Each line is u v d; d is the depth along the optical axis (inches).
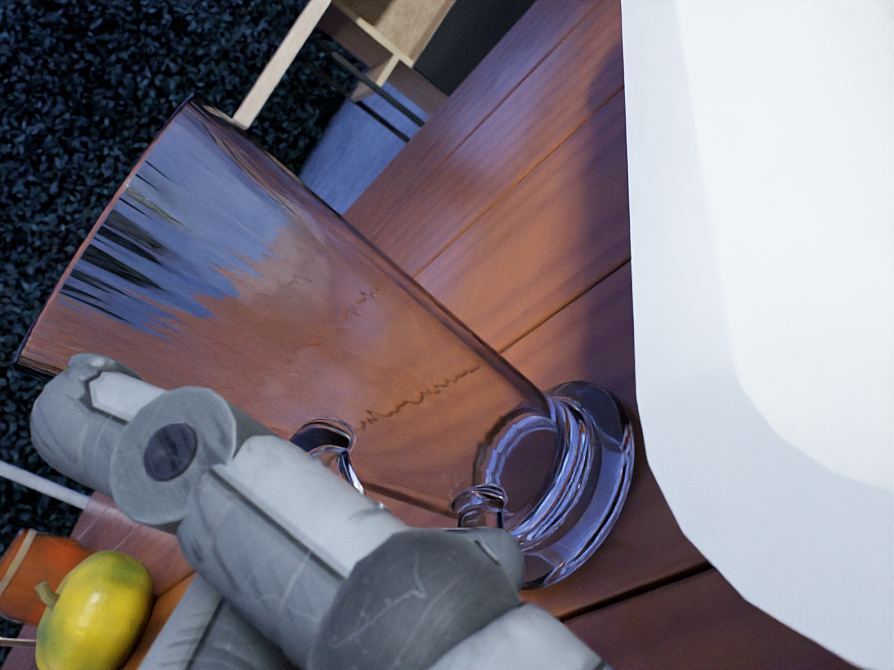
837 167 5.08
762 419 2.93
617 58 13.62
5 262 233.36
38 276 231.07
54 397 3.47
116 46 256.66
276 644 2.79
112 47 252.65
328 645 2.45
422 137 23.09
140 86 254.57
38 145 245.68
